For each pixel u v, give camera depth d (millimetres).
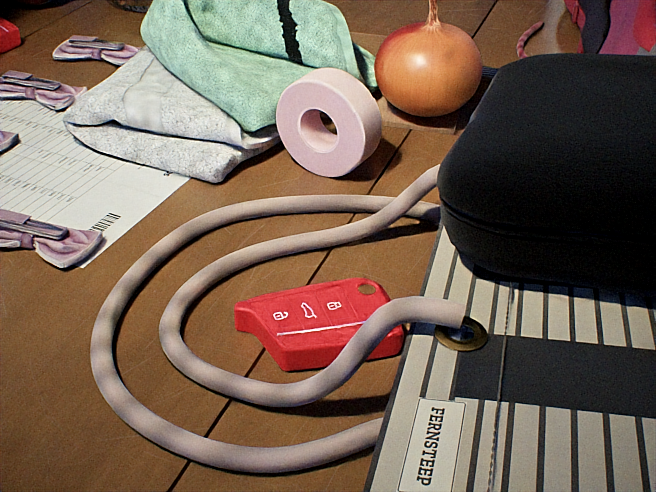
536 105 436
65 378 409
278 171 573
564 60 507
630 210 340
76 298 458
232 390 394
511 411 306
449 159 400
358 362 366
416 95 591
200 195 546
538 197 352
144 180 559
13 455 370
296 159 573
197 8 605
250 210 519
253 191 552
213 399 400
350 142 540
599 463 280
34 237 491
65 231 485
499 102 453
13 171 565
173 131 567
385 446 295
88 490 356
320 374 378
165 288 467
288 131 564
